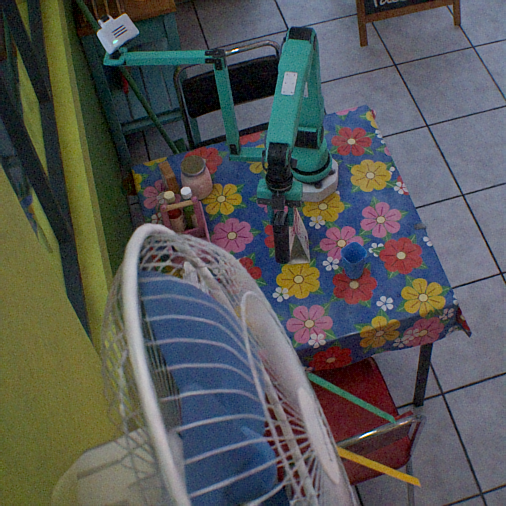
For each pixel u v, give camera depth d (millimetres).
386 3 3990
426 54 4050
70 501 701
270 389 925
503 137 3725
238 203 2717
